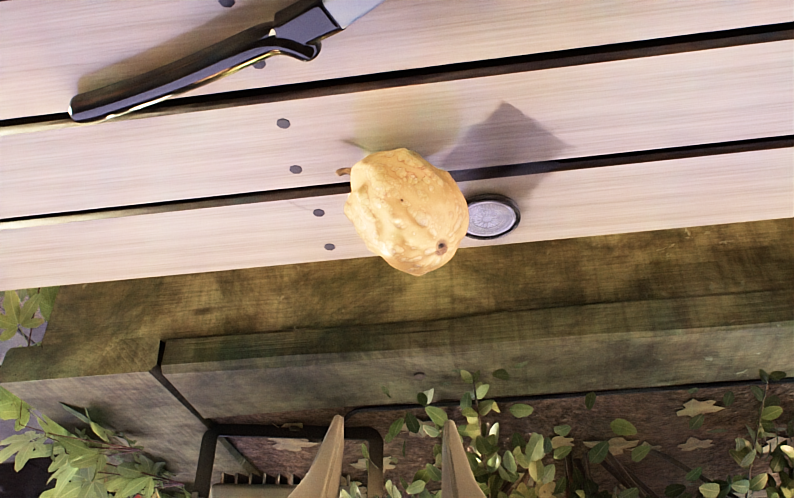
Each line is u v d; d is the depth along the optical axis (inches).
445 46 14.84
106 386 36.40
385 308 36.29
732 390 38.02
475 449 35.97
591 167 17.87
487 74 15.48
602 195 18.73
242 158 17.52
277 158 17.52
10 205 18.93
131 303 38.98
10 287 22.17
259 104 16.10
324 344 34.56
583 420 41.35
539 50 14.93
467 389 36.81
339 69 15.32
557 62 15.29
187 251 20.67
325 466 8.17
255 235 20.07
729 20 14.35
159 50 14.89
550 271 36.07
